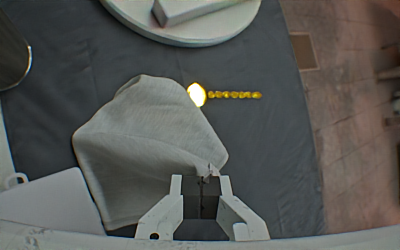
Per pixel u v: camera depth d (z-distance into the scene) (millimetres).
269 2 311
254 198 281
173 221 98
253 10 271
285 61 314
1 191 160
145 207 227
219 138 265
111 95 221
